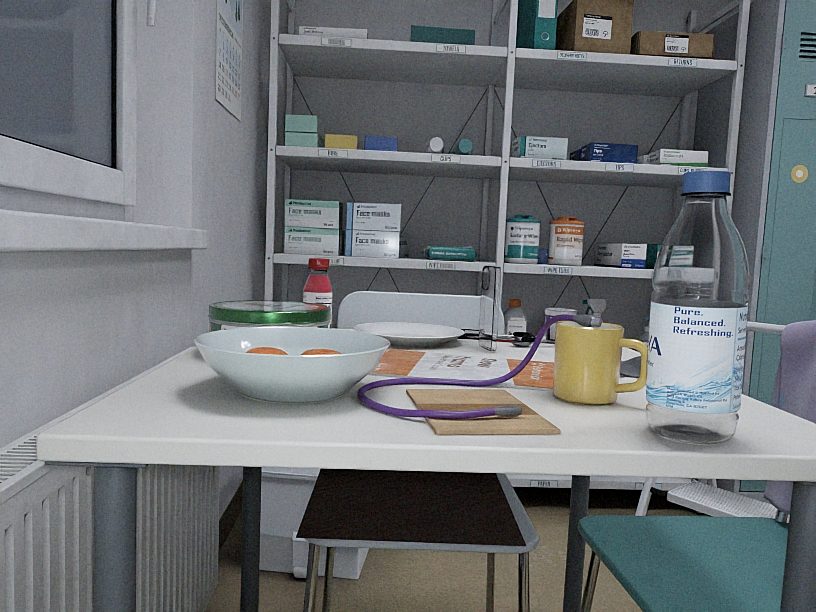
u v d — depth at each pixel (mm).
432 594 1702
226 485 1949
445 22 2506
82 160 1161
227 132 1789
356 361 689
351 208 2232
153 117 1453
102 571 607
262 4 2218
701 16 2547
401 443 580
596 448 591
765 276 2144
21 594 627
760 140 2134
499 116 2549
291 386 678
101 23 1270
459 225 2583
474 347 1179
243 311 915
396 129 2536
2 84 949
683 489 1921
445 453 578
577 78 2349
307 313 942
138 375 1094
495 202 2581
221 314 932
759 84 2152
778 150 2106
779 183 2116
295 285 2577
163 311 1309
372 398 748
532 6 2219
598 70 2237
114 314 1064
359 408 699
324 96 2512
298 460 573
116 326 1074
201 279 1583
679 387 610
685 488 1934
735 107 2176
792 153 2109
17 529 616
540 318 2634
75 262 919
